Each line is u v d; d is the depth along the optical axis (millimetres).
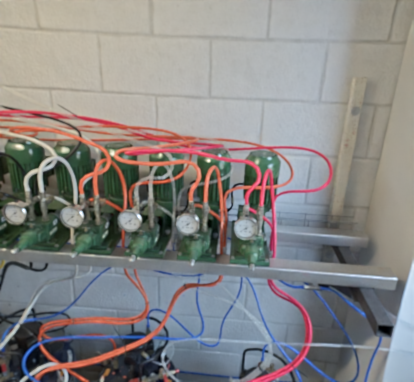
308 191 1114
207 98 1303
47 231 1072
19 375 1494
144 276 1601
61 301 1683
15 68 1320
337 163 1336
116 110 1343
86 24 1247
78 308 1690
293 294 1568
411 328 1127
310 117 1295
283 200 1417
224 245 1212
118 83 1308
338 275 1037
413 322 1119
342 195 1346
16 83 1339
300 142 1330
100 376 1510
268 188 1124
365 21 1176
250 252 977
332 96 1265
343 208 1410
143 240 1013
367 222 1403
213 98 1302
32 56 1300
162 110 1329
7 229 1187
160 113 1333
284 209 1430
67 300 1678
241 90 1281
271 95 1279
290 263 1077
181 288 1271
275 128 1319
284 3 1176
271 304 1596
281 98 1280
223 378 1772
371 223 1363
